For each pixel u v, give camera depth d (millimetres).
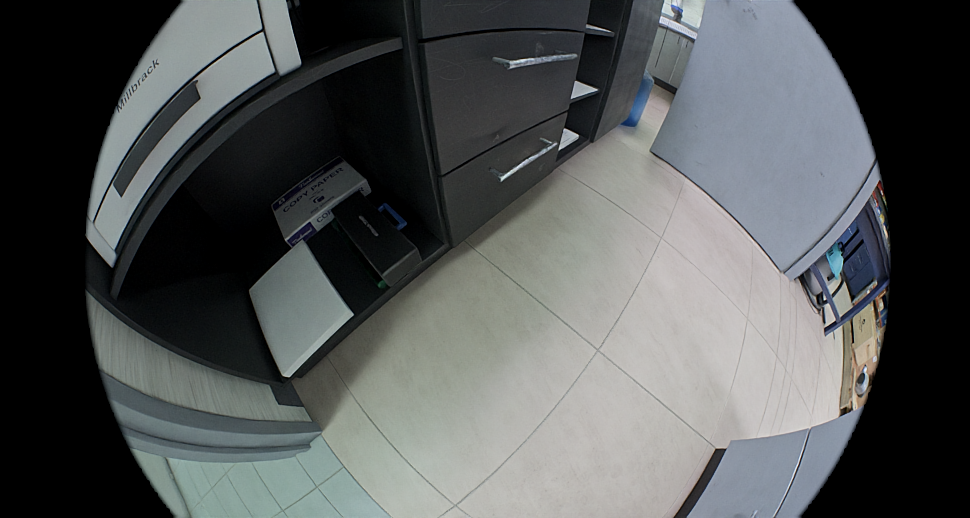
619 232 737
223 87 101
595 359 536
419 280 636
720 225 794
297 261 506
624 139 1065
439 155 353
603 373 518
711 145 736
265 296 453
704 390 468
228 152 373
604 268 667
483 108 349
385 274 465
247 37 85
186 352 153
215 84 90
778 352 480
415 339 556
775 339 511
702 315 586
